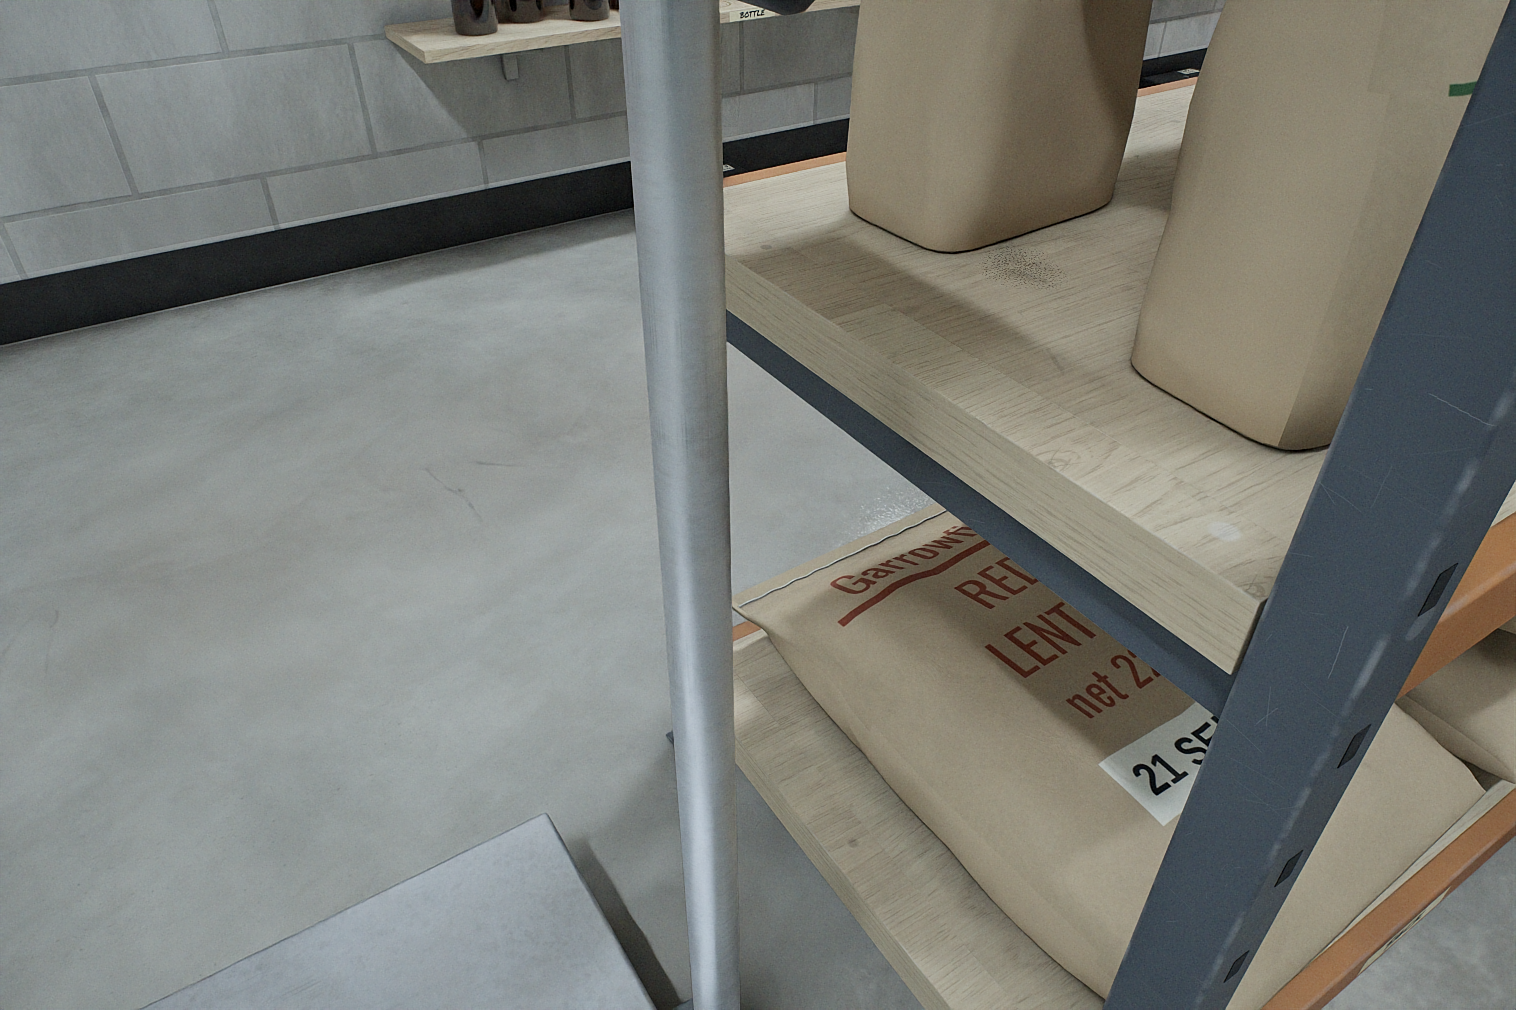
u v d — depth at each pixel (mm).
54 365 1642
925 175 588
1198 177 422
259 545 1270
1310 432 426
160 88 1641
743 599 924
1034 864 671
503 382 1598
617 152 2130
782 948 842
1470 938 849
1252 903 411
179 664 1104
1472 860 773
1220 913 426
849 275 585
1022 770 706
